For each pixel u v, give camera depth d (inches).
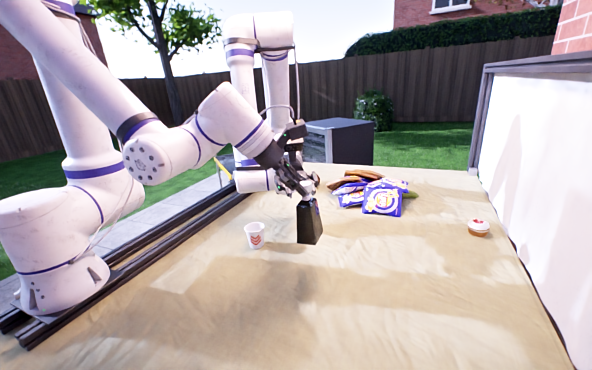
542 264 27.32
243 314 27.65
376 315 26.34
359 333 24.63
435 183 56.27
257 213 49.17
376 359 22.26
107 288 31.76
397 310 26.72
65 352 25.00
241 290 30.92
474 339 23.27
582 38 40.55
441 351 22.49
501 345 22.60
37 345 25.85
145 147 19.92
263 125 25.43
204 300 29.88
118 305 30.12
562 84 26.58
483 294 27.82
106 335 26.45
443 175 60.23
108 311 29.38
